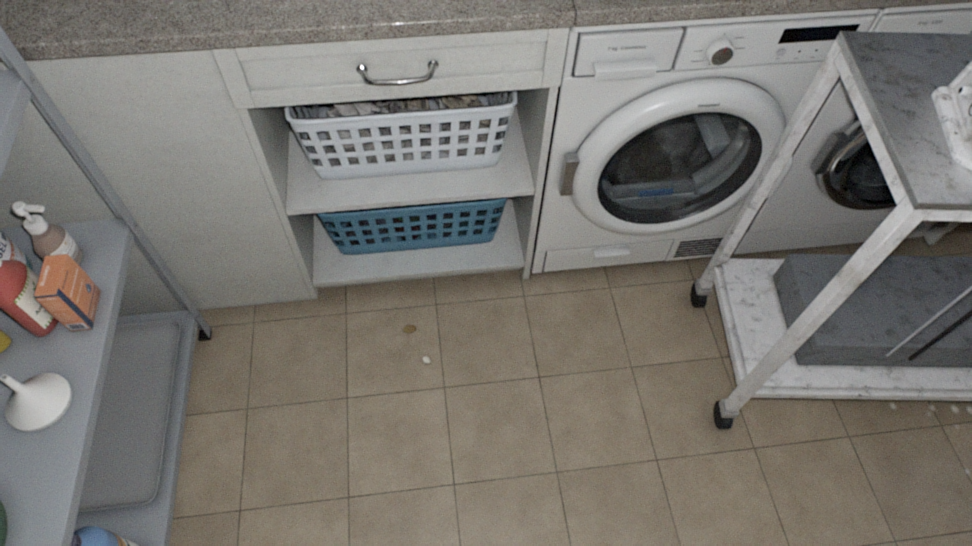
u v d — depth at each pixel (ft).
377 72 3.882
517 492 5.057
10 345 3.855
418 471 5.129
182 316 5.396
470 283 6.096
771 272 5.361
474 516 4.952
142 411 4.932
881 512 5.033
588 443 5.282
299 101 3.959
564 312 5.946
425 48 3.751
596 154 4.589
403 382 5.538
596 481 5.116
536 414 5.407
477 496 5.034
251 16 3.511
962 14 4.104
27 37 3.378
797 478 5.163
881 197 5.542
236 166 4.431
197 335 5.739
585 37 3.901
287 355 5.652
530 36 3.772
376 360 5.644
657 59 4.108
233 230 4.997
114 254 4.224
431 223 5.596
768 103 4.417
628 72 4.057
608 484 5.105
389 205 5.005
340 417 5.357
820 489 5.119
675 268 6.238
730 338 5.086
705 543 4.882
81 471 3.504
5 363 3.792
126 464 4.712
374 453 5.200
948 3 3.861
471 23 3.565
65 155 4.161
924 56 3.513
